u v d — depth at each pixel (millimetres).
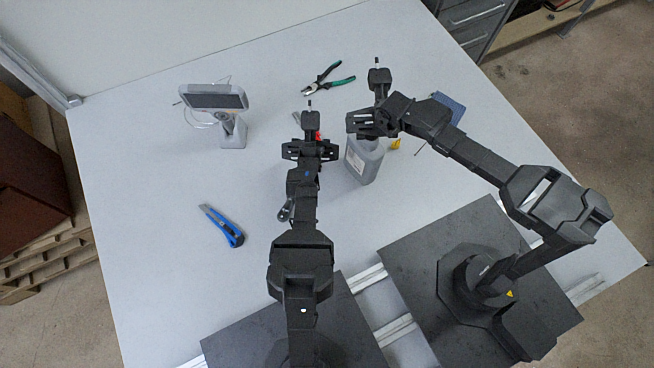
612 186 1976
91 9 913
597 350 1623
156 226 953
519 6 2123
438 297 844
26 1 832
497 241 904
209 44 1175
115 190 994
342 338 802
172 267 908
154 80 1160
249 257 922
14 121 1441
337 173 1029
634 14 2560
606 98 2235
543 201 483
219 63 1195
